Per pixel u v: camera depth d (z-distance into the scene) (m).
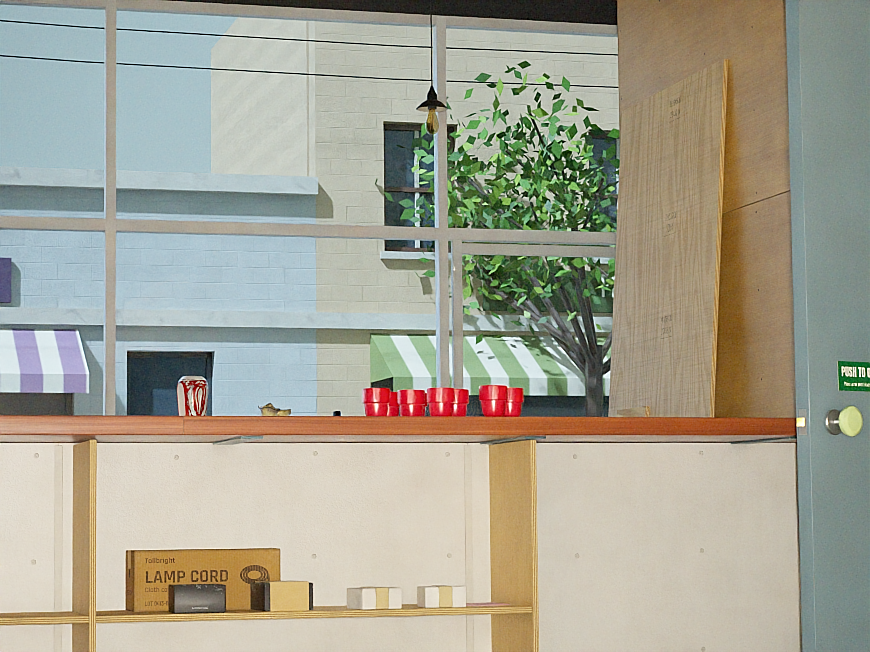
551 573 6.689
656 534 6.794
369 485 6.559
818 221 5.226
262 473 6.474
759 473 6.906
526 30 11.766
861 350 5.276
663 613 6.776
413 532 6.583
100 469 6.345
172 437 6.076
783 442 6.973
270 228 11.258
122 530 6.346
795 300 5.210
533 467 6.284
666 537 6.802
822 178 5.246
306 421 6.023
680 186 8.211
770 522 6.901
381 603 6.175
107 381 10.958
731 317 7.852
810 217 5.211
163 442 6.417
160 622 6.352
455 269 11.530
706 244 7.922
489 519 6.651
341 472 6.539
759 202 7.636
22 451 6.289
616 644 6.725
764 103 7.609
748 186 7.728
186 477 6.411
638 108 8.711
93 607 5.909
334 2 11.451
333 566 6.506
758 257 7.637
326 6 11.437
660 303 8.311
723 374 7.913
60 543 6.293
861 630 5.199
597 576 6.729
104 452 6.353
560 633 6.679
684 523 6.822
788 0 5.274
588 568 6.723
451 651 6.581
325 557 6.502
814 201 5.223
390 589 6.193
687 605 6.800
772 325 7.518
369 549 6.541
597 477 6.758
